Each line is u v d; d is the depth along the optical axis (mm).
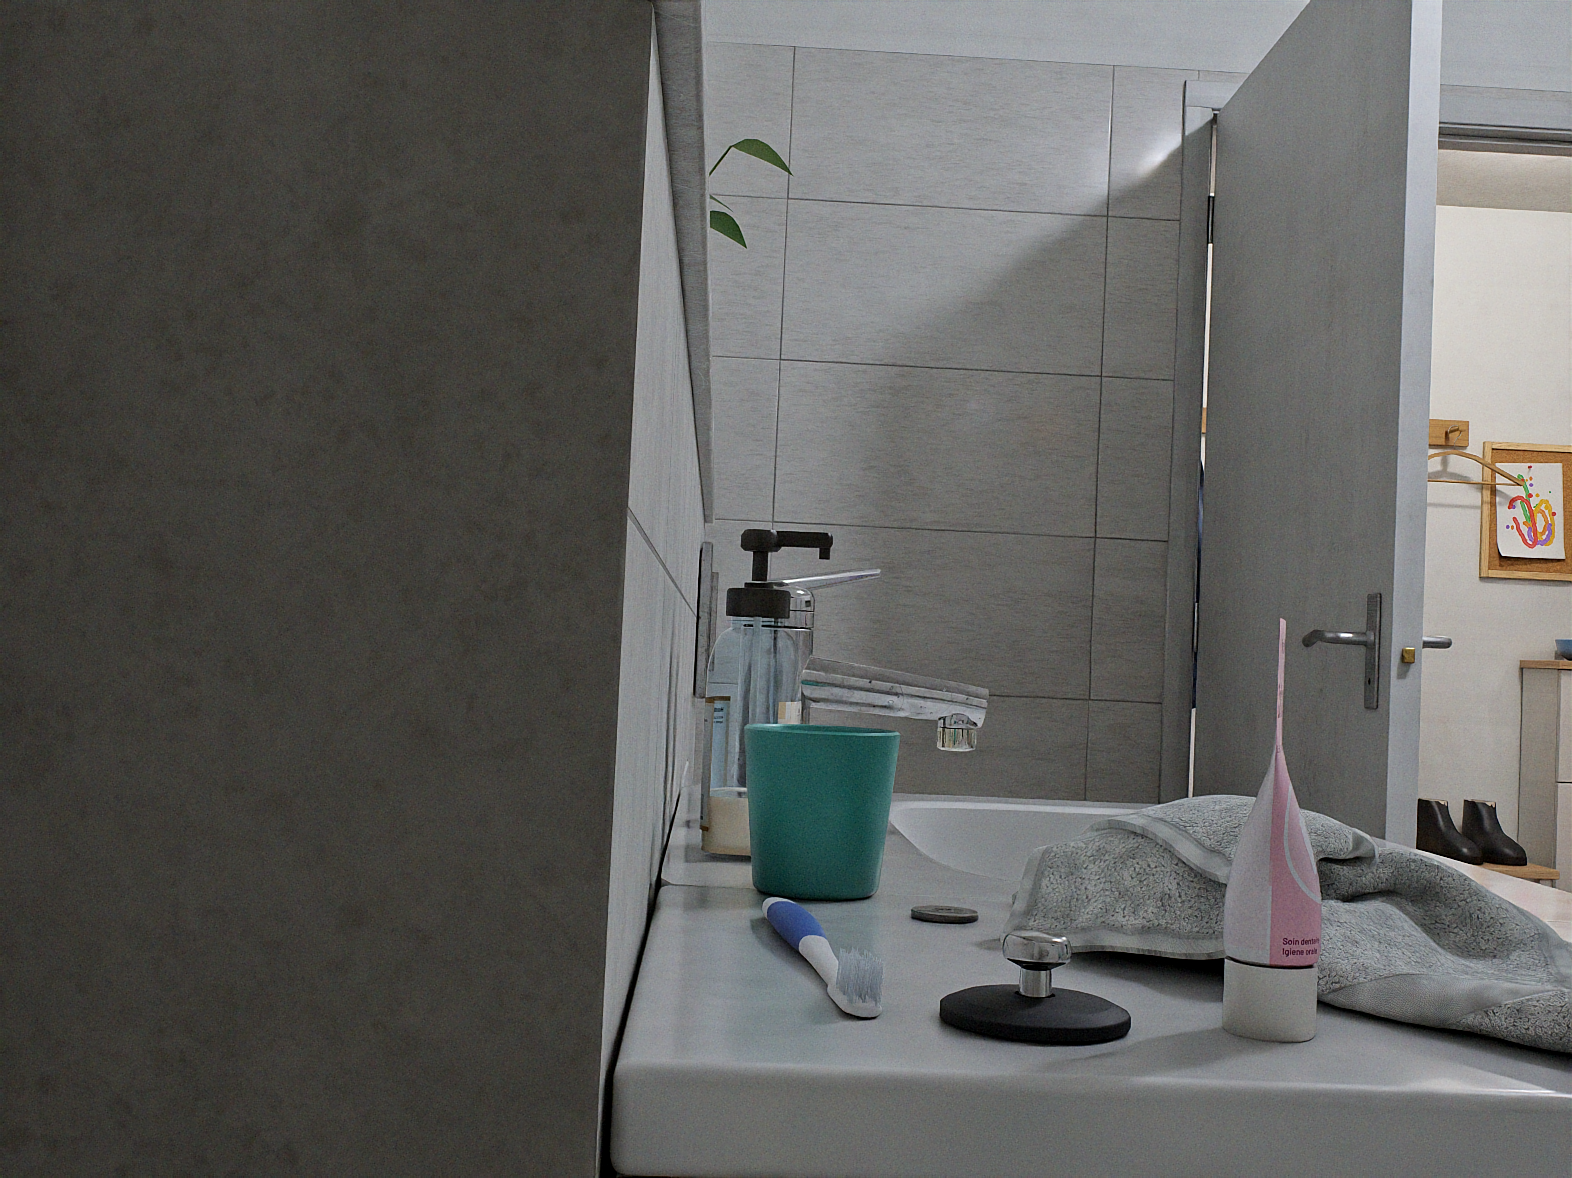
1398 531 2195
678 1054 449
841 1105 440
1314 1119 445
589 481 429
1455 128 3267
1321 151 2578
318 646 425
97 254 426
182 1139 419
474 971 423
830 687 1049
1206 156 3229
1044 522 3203
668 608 802
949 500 3198
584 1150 422
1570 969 593
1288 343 2704
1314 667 2498
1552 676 5104
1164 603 3205
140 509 424
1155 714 3197
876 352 3202
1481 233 5356
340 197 429
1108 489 3209
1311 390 2573
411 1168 421
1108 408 3215
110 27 428
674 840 948
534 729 426
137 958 420
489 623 426
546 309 430
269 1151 420
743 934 644
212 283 427
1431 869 631
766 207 3205
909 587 3189
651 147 456
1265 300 2847
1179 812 642
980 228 3219
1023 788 3184
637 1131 438
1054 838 1288
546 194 431
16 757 421
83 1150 418
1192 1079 448
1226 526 3031
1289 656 2623
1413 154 2214
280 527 425
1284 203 2762
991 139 3226
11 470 423
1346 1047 494
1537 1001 499
